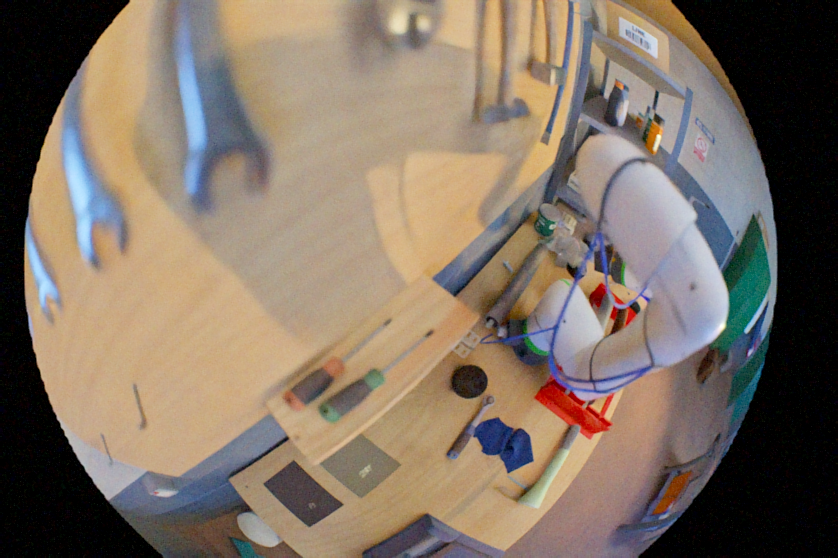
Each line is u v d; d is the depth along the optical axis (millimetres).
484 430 564
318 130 176
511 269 852
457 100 263
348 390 325
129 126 59
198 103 74
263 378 297
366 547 342
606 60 945
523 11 209
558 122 608
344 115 183
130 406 116
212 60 63
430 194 343
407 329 409
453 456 524
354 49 145
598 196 224
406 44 132
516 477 467
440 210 387
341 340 396
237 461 434
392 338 401
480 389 624
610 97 602
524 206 921
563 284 535
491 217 580
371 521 408
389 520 412
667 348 151
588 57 511
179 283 148
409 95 214
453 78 234
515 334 660
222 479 426
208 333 194
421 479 494
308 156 185
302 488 456
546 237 953
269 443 508
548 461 478
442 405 621
